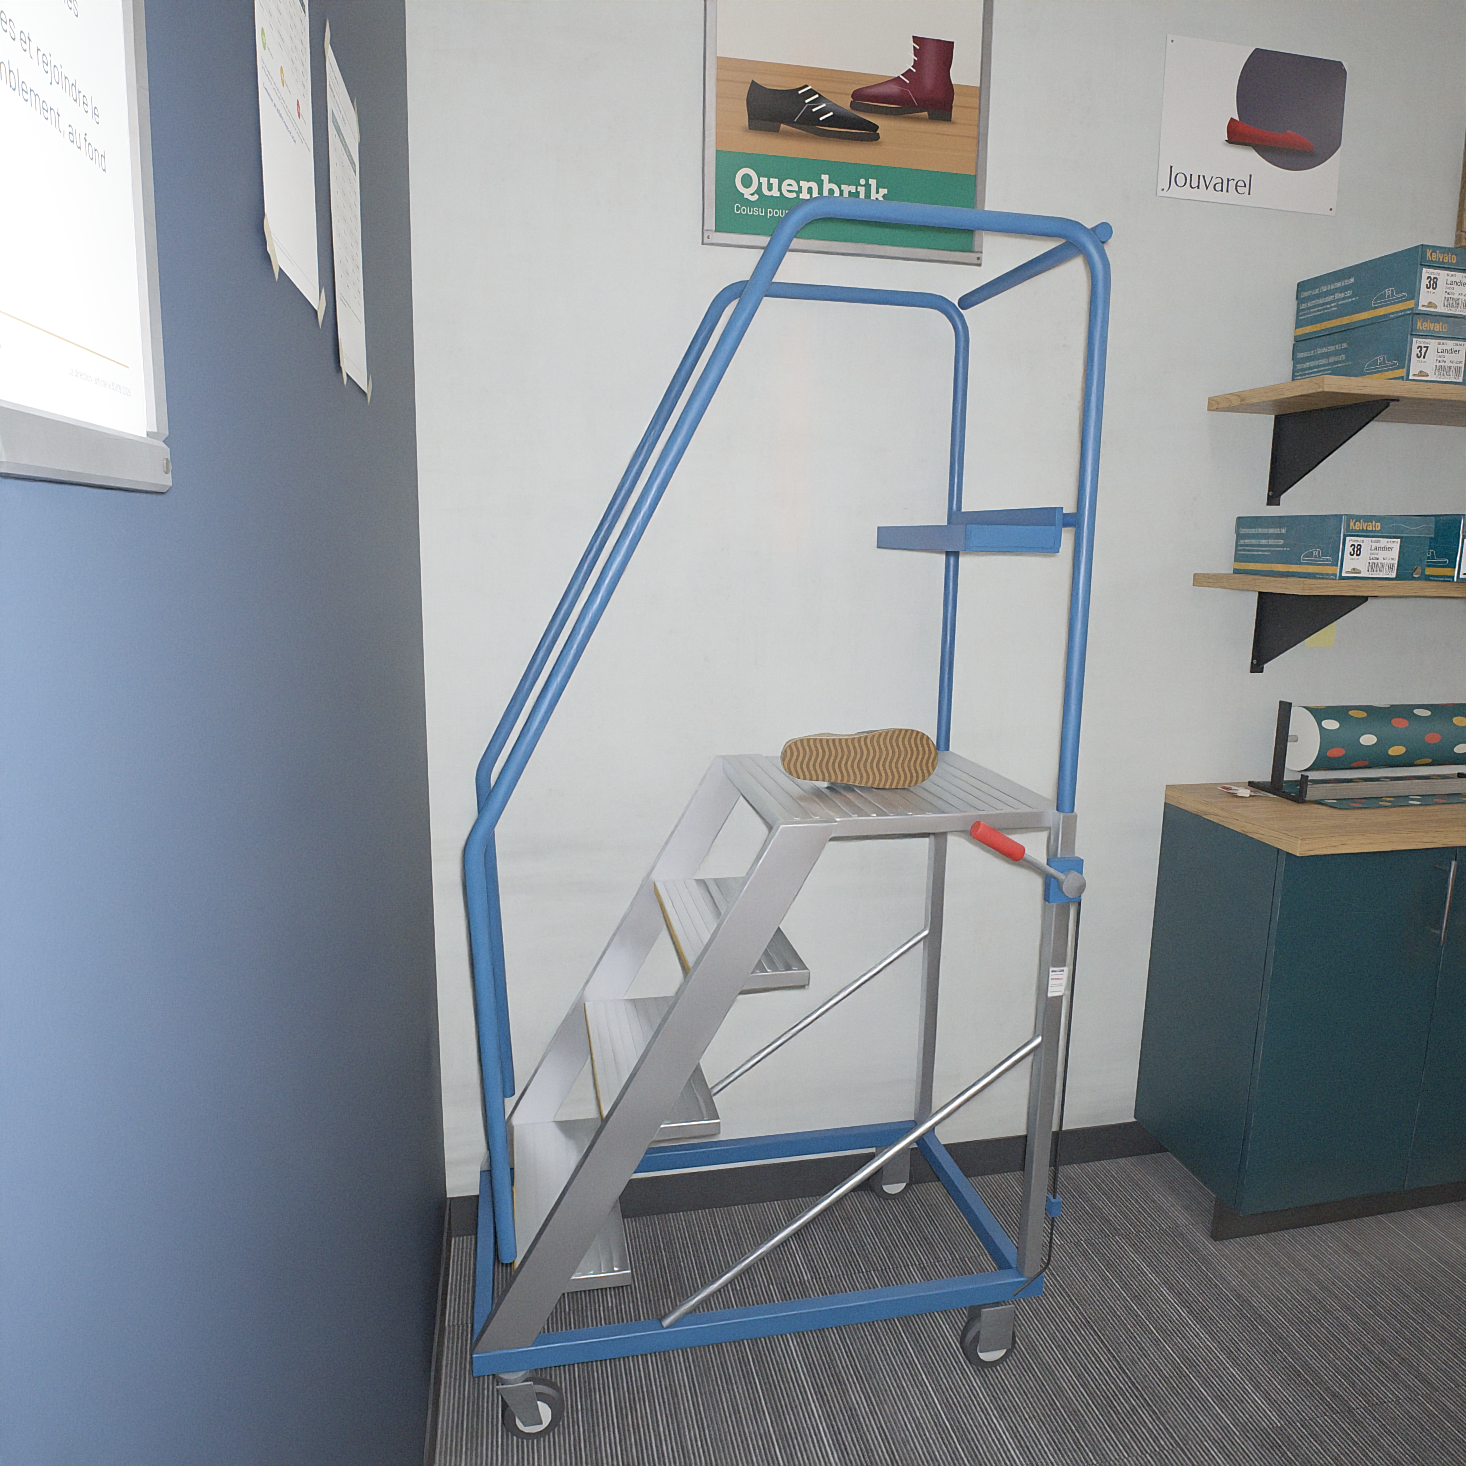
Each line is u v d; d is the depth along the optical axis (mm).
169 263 505
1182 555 2195
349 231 1081
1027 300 2028
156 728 478
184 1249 493
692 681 2025
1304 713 2165
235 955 602
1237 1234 2145
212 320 579
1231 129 2048
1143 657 2218
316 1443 772
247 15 658
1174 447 2148
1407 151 2139
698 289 1898
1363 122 2107
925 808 1648
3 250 314
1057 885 1627
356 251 1130
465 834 1987
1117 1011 2365
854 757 1749
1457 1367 1792
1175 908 2256
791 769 1741
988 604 2124
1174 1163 2414
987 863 2228
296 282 801
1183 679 2248
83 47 373
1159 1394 1741
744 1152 2170
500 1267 2036
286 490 768
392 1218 1259
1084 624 1580
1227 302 2115
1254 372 2155
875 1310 1723
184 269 528
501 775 1443
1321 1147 2072
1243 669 2275
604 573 1422
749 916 1553
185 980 510
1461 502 2318
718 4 1808
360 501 1146
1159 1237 2150
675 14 1806
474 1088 2081
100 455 381
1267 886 1972
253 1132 629
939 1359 1819
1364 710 2182
